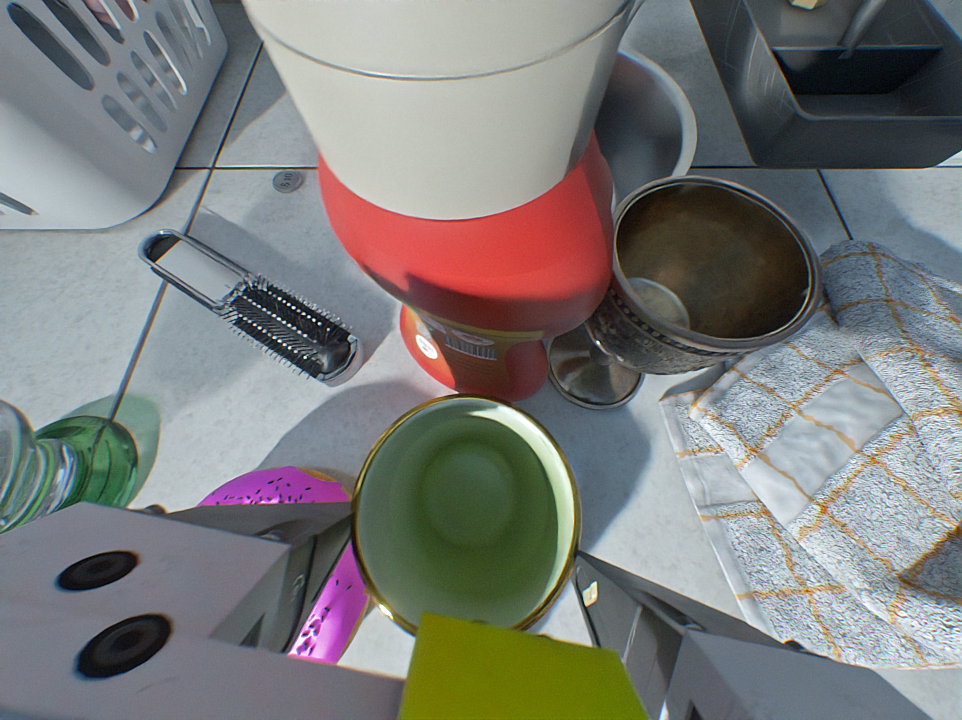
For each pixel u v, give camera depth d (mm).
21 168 187
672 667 66
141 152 233
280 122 285
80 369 206
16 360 209
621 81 198
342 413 194
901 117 147
